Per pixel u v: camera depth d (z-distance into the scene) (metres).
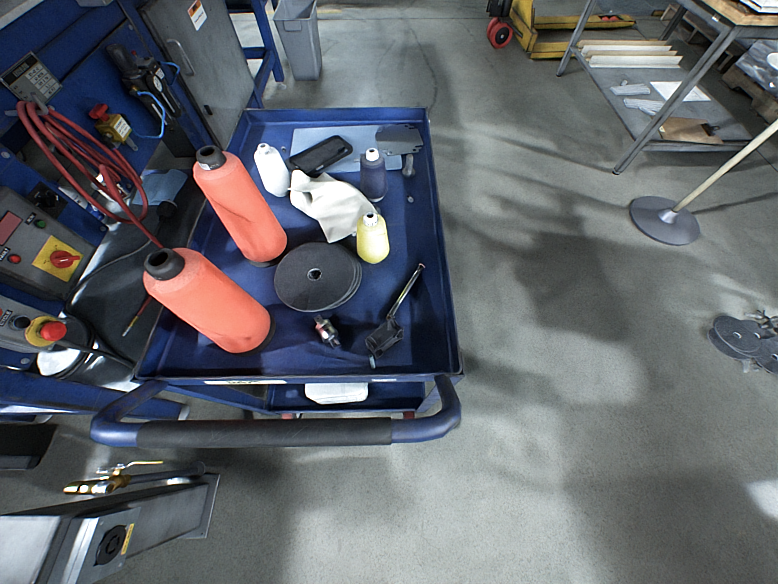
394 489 0.943
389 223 0.622
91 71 0.711
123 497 0.689
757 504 0.918
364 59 2.343
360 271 0.557
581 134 1.862
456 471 0.967
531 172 1.684
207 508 0.912
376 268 0.567
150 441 0.307
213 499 0.924
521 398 1.080
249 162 0.719
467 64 2.304
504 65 2.298
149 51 0.891
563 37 2.551
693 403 1.069
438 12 2.810
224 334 0.406
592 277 1.336
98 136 0.729
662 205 1.520
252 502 0.925
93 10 0.720
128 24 0.815
